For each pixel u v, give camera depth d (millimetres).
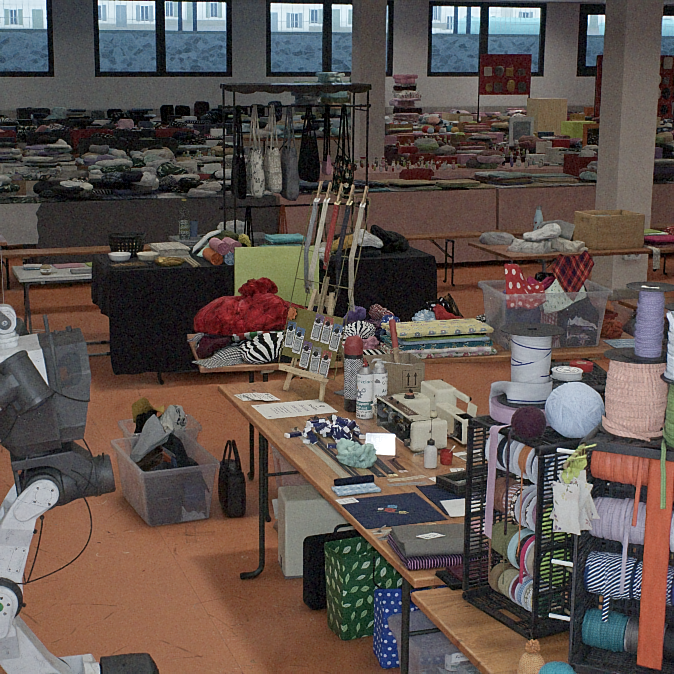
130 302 8447
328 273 8859
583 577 3168
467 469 3464
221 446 7382
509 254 9218
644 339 3010
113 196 12066
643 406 3008
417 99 23472
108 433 7603
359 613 5014
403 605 4029
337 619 5032
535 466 3302
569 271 6451
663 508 2959
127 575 5608
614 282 11582
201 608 5292
